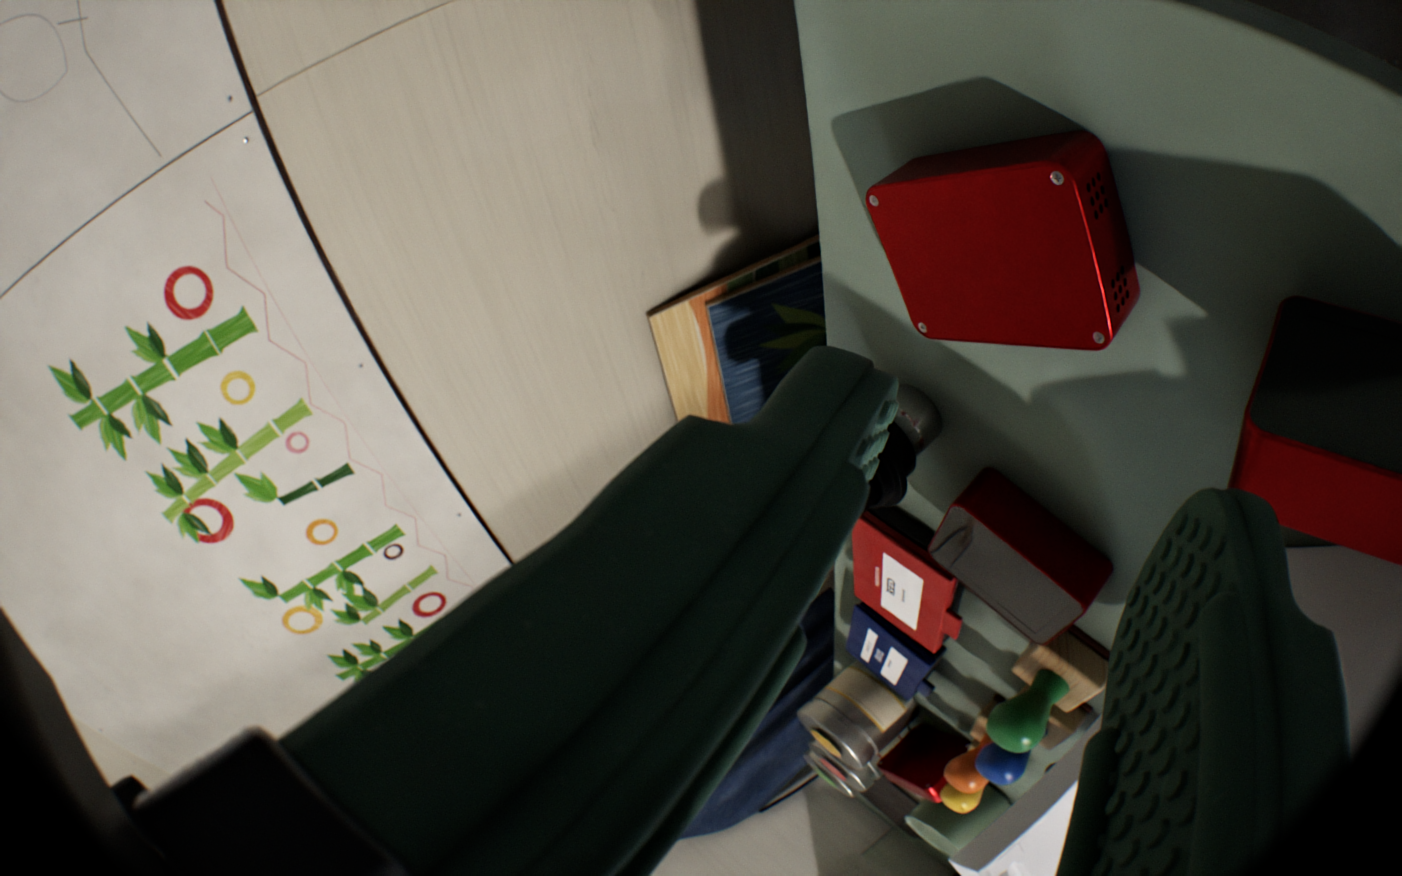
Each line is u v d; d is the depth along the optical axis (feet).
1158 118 0.490
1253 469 0.352
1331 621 0.354
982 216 0.629
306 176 2.752
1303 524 0.315
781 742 3.694
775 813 3.410
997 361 0.824
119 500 2.484
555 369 4.145
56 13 1.596
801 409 0.205
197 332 2.603
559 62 3.353
